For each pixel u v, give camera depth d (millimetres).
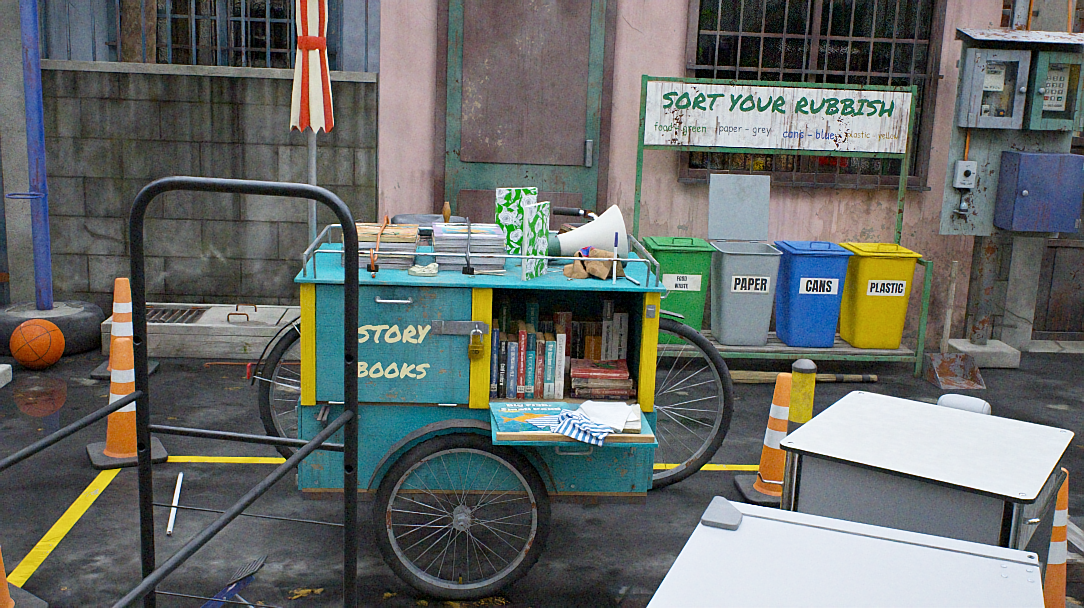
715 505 1751
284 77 5981
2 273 6138
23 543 3515
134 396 2412
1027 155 5780
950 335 6538
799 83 5988
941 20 6087
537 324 3517
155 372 5434
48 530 3617
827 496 2008
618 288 3135
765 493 4126
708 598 1462
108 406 2323
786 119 6014
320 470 3224
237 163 6065
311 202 3552
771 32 6097
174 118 5993
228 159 6057
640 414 3134
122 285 5296
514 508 3951
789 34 6080
